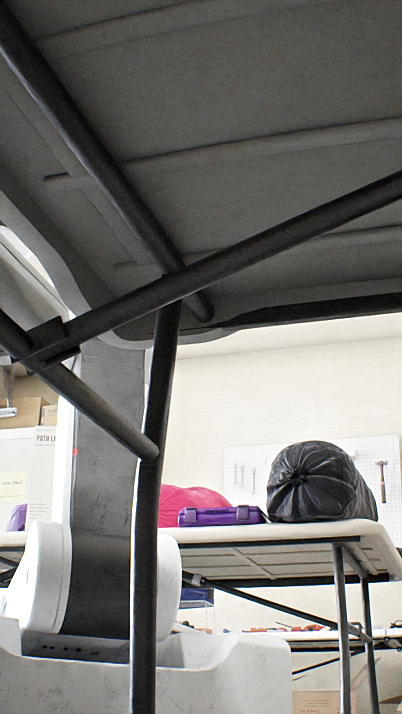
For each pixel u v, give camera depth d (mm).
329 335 5795
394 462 5427
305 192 798
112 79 663
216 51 631
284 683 1147
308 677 5085
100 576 1123
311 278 947
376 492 5389
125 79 663
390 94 665
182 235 876
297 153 744
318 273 936
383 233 846
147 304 601
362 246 881
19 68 613
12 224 827
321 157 747
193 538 2124
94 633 1146
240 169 769
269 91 671
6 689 984
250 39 617
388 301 933
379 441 5513
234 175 778
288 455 2108
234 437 5877
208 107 692
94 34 609
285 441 5748
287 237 584
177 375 6205
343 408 5708
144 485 812
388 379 5684
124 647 1265
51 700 986
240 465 5757
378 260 905
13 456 5786
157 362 859
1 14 568
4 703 977
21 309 955
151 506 807
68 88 674
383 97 669
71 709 986
